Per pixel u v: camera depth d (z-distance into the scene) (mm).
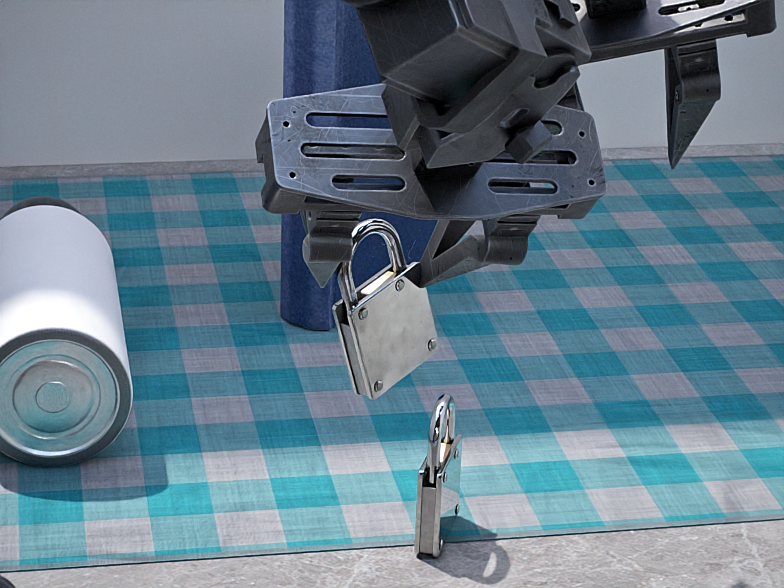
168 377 1211
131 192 1511
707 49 924
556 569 1018
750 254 1435
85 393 1084
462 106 664
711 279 1388
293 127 801
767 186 1574
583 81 1621
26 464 1101
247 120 1580
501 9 657
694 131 970
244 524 1048
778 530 1063
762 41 1636
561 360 1254
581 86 1622
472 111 671
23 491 1072
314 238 827
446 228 893
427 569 1013
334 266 867
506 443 1145
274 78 1569
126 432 1141
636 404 1198
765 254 1436
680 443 1152
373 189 817
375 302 898
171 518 1051
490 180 819
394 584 999
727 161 1627
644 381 1229
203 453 1121
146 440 1133
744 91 1652
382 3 641
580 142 840
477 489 1092
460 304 1331
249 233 1439
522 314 1319
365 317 893
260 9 1543
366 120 1259
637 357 1262
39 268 1136
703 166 1613
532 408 1189
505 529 1052
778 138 1676
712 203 1533
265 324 1290
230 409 1173
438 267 899
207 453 1121
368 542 1035
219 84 1563
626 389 1217
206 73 1557
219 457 1117
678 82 974
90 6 1517
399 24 640
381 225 894
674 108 963
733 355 1270
